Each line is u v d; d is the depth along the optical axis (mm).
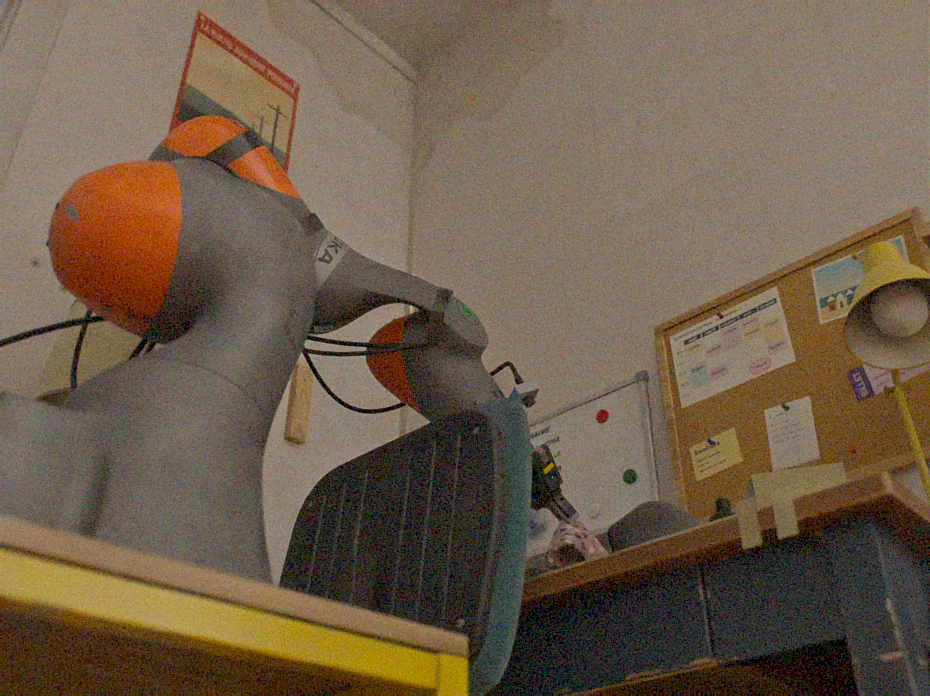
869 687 759
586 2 2345
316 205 2235
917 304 1050
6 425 666
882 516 824
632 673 917
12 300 1558
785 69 1783
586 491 1687
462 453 1065
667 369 1665
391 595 1024
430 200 2476
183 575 557
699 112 1899
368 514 1134
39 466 665
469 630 918
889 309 1058
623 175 1982
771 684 917
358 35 2638
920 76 1564
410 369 1275
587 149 2103
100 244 799
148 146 1910
